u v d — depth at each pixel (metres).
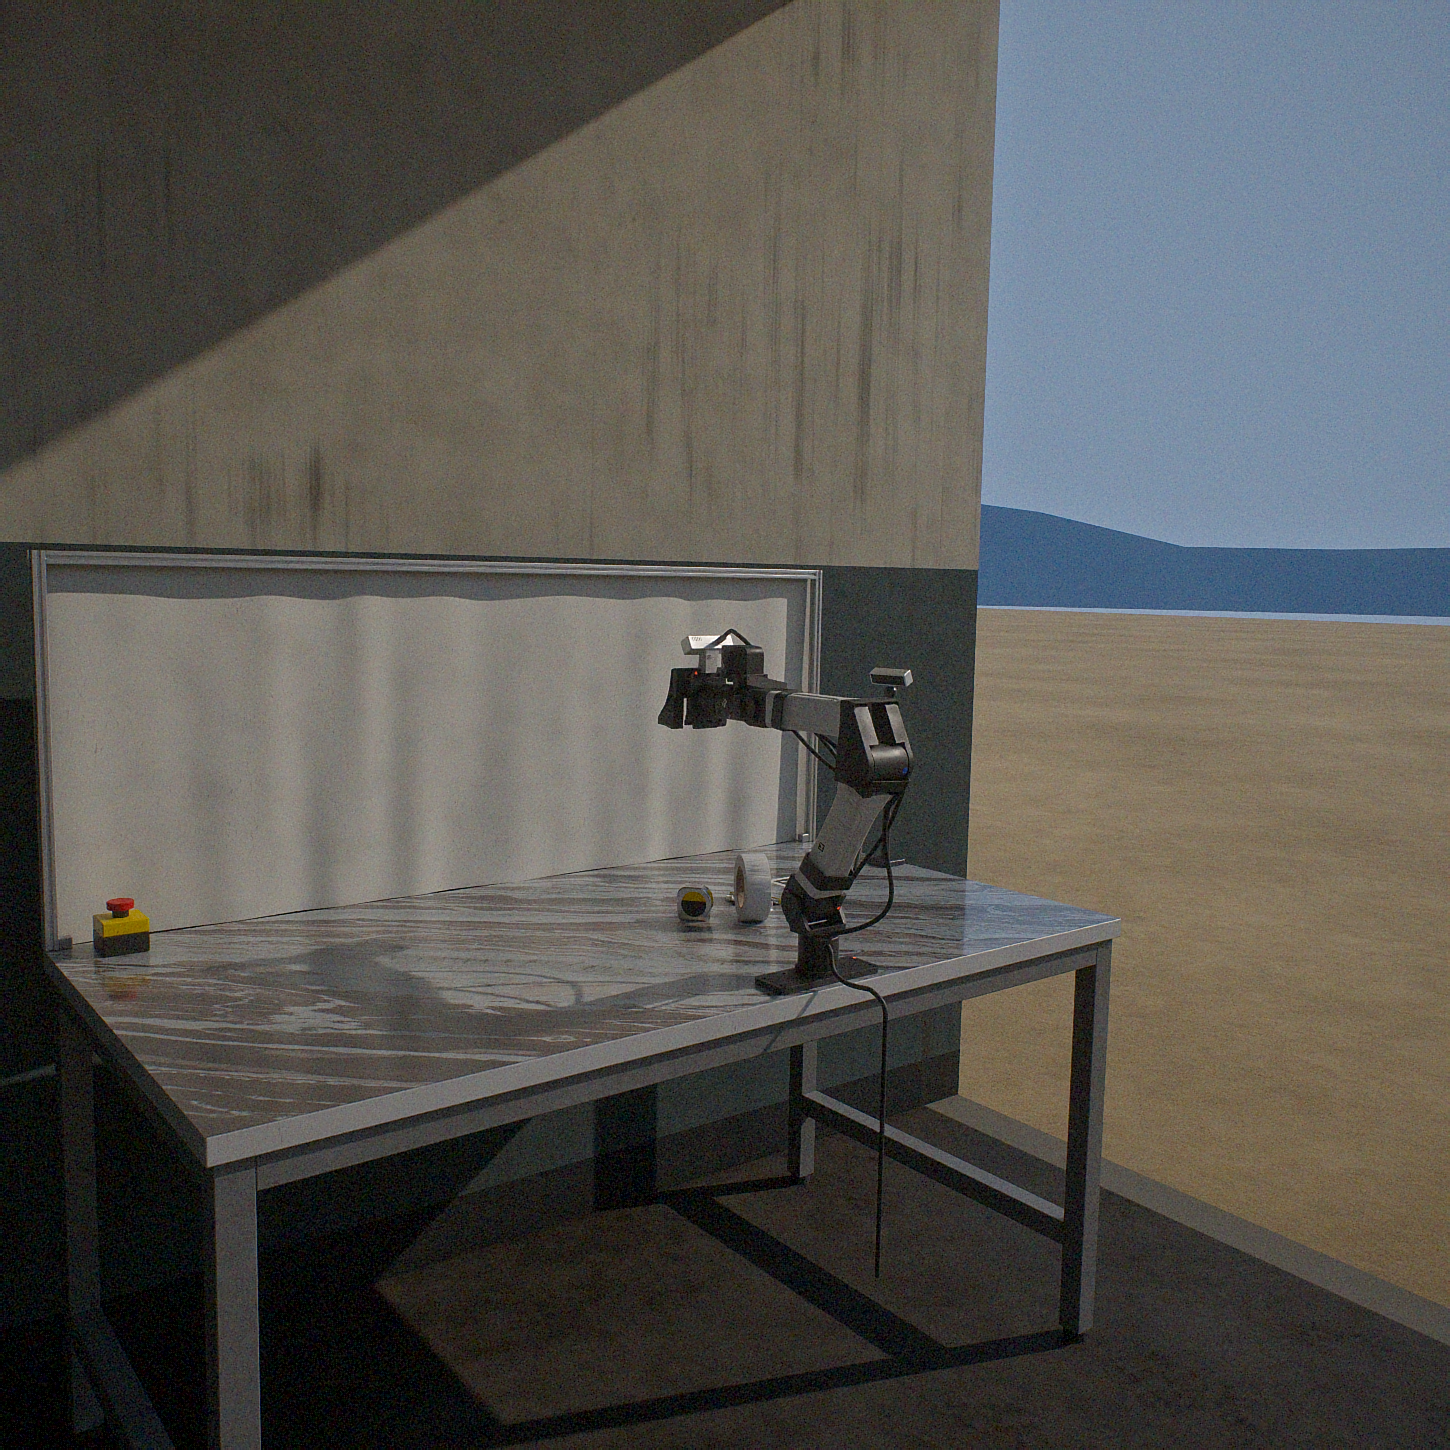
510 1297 2.555
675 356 2.824
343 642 2.315
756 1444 2.134
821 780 3.197
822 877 1.914
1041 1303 2.569
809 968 1.949
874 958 2.087
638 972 1.990
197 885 2.200
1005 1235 2.835
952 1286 2.625
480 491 2.577
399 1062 1.605
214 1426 1.444
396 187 2.418
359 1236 2.569
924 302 3.257
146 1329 2.336
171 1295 2.357
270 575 2.222
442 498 2.530
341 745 2.329
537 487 2.652
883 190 3.140
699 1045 1.801
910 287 3.223
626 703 2.698
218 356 2.256
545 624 2.560
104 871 2.106
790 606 2.946
